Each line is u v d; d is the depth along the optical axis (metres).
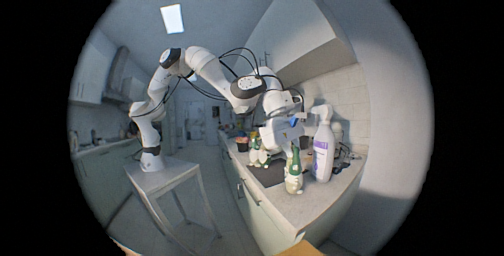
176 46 1.411
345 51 0.307
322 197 0.204
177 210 0.806
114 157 0.532
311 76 0.706
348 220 0.297
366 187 0.290
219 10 0.865
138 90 1.419
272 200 0.240
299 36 0.404
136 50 0.929
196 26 1.079
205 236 0.538
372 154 0.311
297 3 0.315
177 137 3.870
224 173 2.039
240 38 1.583
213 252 0.359
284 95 0.305
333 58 0.401
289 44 0.487
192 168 0.511
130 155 0.901
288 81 0.860
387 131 0.230
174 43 1.305
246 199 0.612
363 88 0.359
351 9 0.185
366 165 0.336
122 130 1.028
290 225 0.145
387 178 0.168
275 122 0.268
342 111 0.520
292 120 0.297
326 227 0.207
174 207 0.841
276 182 0.328
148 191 0.218
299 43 0.418
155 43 1.068
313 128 0.764
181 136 3.939
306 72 0.644
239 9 0.895
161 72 0.373
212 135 4.586
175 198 0.638
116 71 0.636
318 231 0.177
